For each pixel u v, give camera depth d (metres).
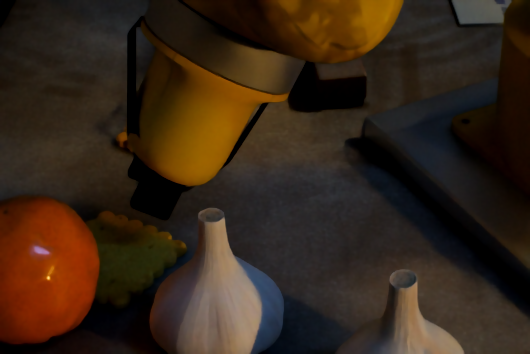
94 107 0.698
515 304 0.536
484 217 0.567
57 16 0.805
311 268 0.563
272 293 0.501
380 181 0.624
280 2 0.442
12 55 0.758
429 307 0.537
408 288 0.435
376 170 0.632
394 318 0.443
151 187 0.536
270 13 0.448
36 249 0.483
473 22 0.772
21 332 0.492
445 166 0.606
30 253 0.482
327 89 0.679
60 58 0.752
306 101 0.696
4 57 0.756
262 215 0.601
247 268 0.497
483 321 0.527
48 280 0.484
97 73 0.733
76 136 0.671
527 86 0.556
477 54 0.740
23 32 0.786
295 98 0.699
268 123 0.676
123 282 0.549
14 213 0.492
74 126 0.680
